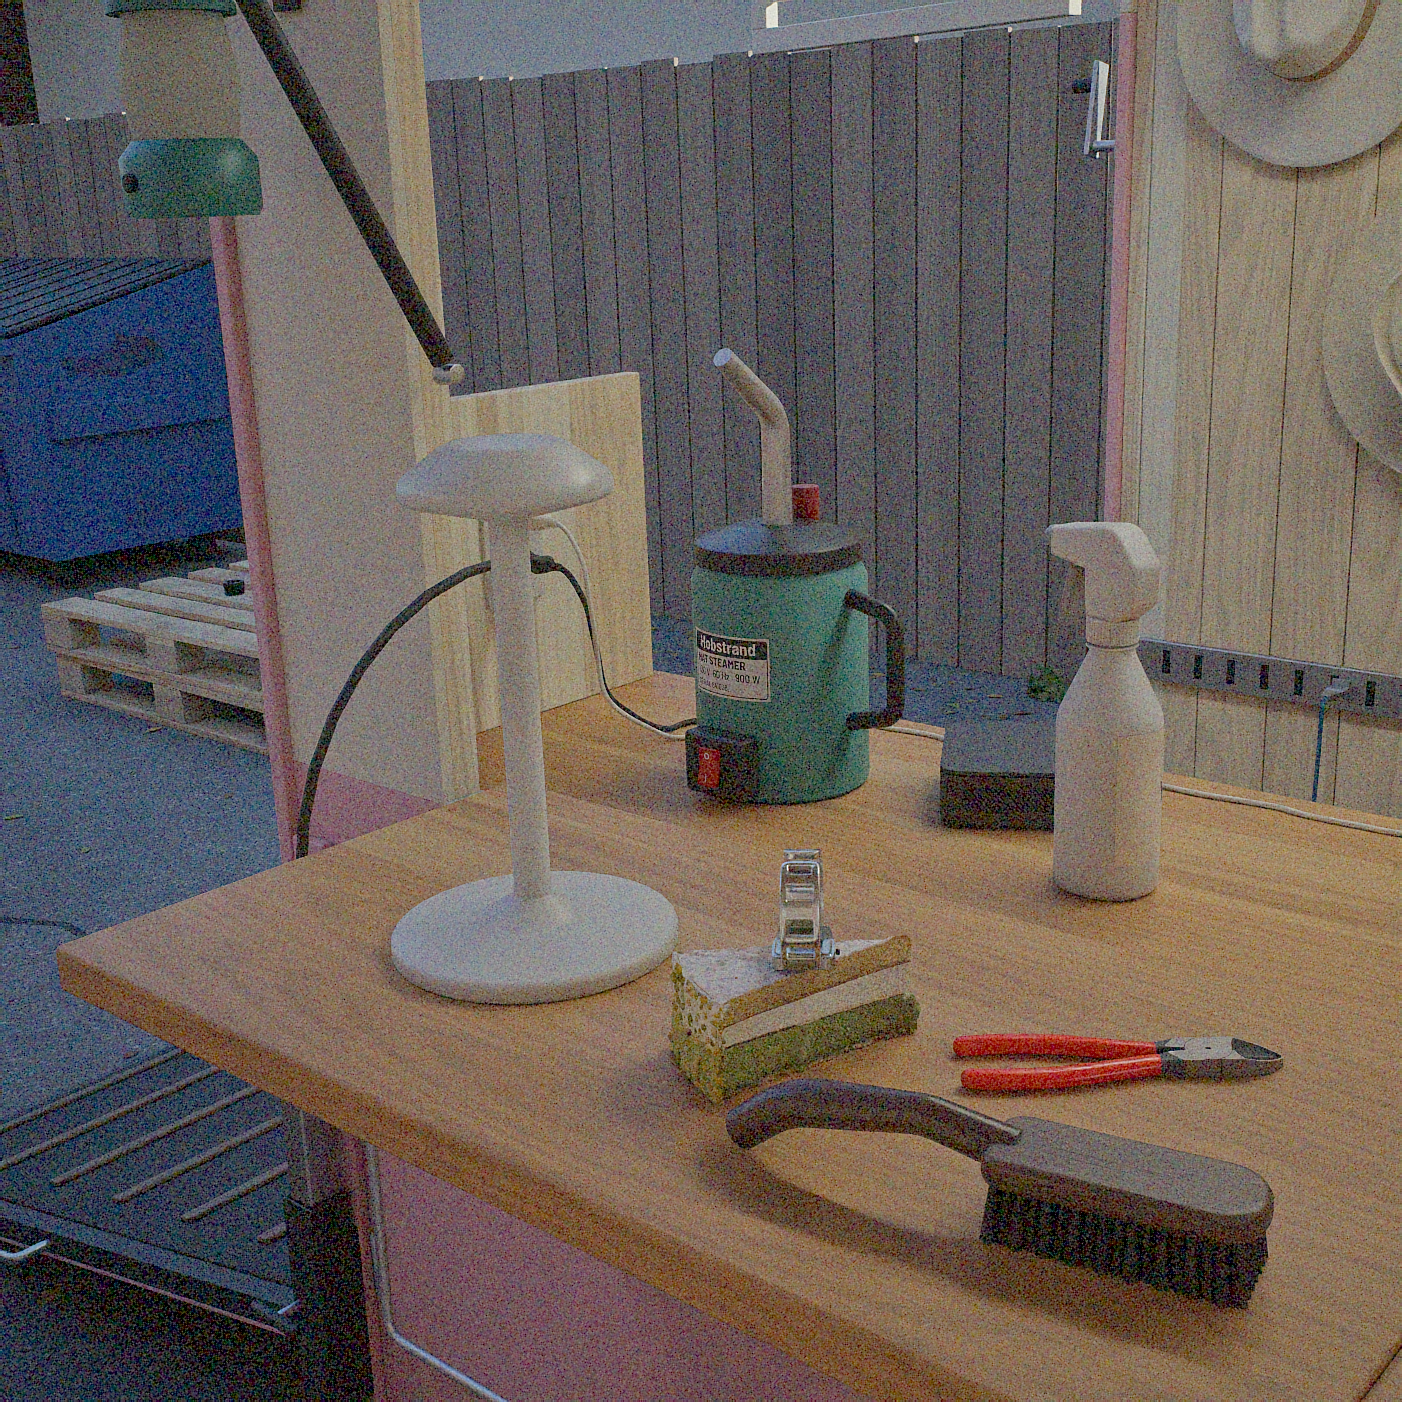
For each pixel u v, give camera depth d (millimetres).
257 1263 2010
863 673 1384
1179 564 2552
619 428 1660
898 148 4938
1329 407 2355
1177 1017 922
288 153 1338
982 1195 767
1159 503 2551
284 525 1456
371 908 1102
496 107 5933
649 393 5778
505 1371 1497
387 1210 1562
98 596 5430
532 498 913
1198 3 2308
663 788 1422
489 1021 945
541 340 6052
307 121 1169
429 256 1306
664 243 5585
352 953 1037
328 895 1126
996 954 1004
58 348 6594
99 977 1034
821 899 894
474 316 6246
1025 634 5035
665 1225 754
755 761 1357
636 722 1537
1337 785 2473
